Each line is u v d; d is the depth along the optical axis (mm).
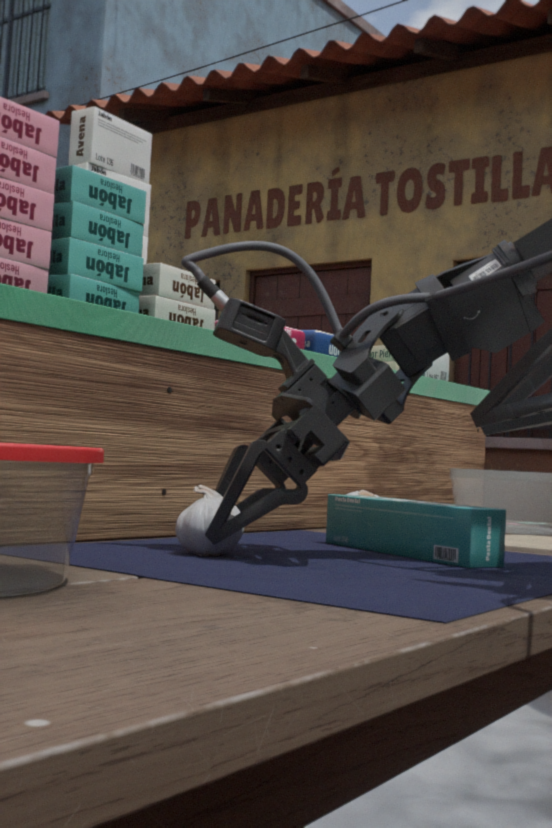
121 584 539
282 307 5850
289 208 5792
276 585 560
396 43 5015
